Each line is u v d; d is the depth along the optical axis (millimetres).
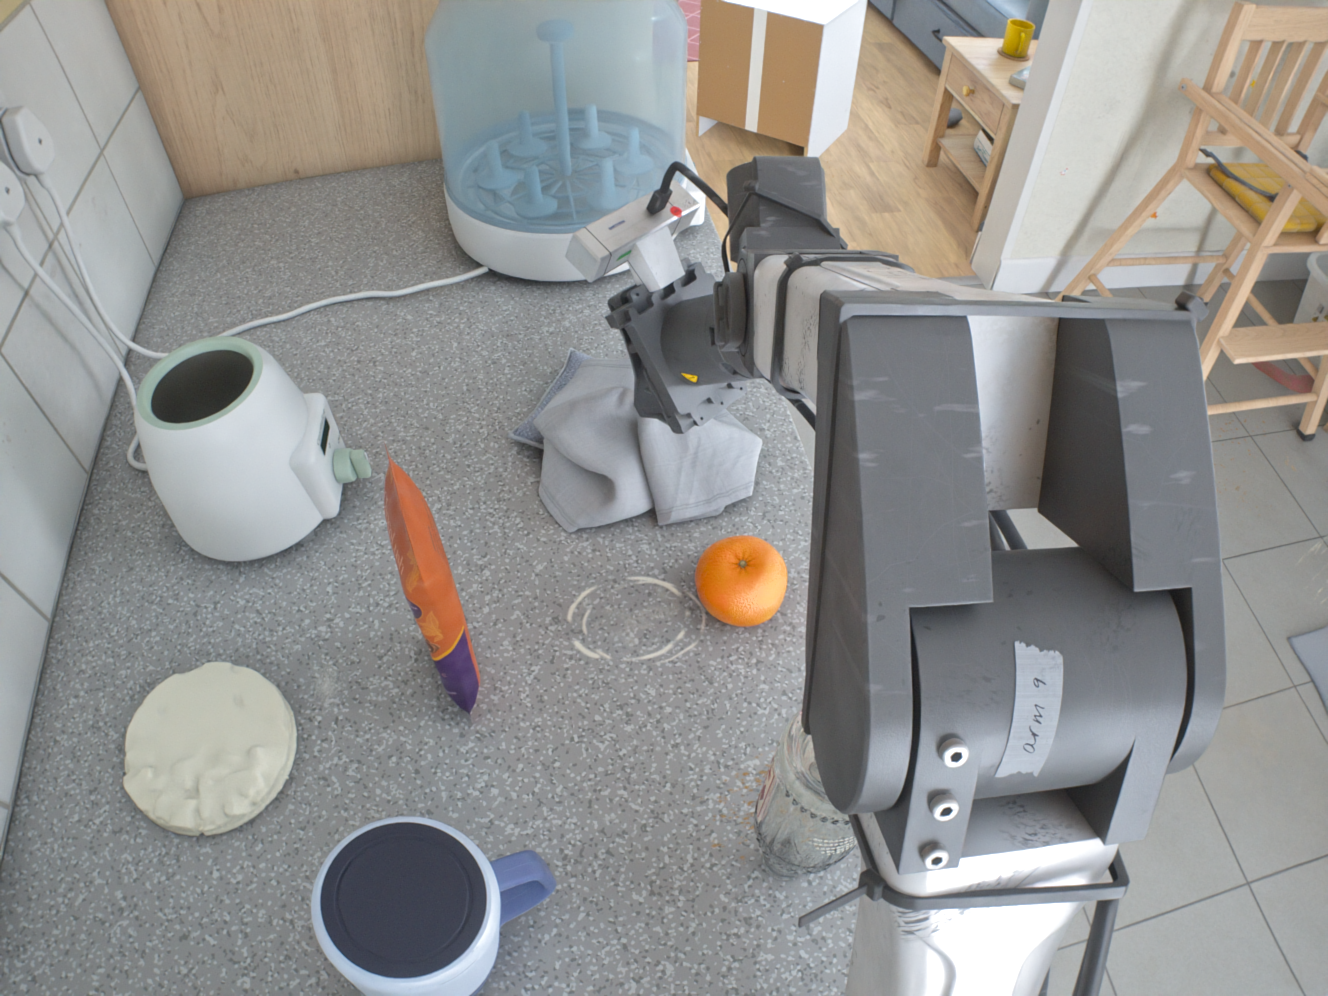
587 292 814
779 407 723
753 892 481
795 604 605
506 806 512
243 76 841
